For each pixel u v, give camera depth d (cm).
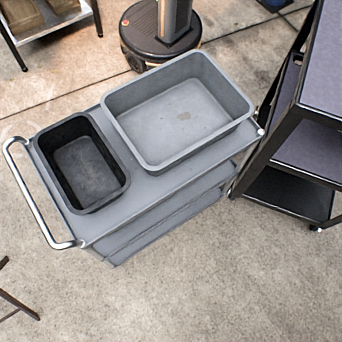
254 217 189.4
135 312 165.9
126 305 167.1
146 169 101.6
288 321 166.7
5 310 163.5
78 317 163.8
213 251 180.4
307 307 169.9
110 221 99.7
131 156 109.2
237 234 184.9
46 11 216.7
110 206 101.7
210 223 186.9
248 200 177.4
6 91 219.3
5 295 139.8
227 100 113.5
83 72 228.3
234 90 107.4
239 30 251.7
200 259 178.3
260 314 167.7
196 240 182.6
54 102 217.0
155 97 118.9
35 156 107.8
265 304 169.8
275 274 176.4
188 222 186.7
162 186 105.2
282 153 132.2
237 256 179.8
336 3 115.7
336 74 101.6
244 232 185.5
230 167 147.3
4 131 206.4
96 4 215.1
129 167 107.5
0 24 186.5
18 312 163.4
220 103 118.1
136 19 216.1
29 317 162.7
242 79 231.3
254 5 264.2
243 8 262.1
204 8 260.1
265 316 167.4
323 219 170.5
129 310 166.2
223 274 175.5
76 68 229.6
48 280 170.5
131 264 175.8
